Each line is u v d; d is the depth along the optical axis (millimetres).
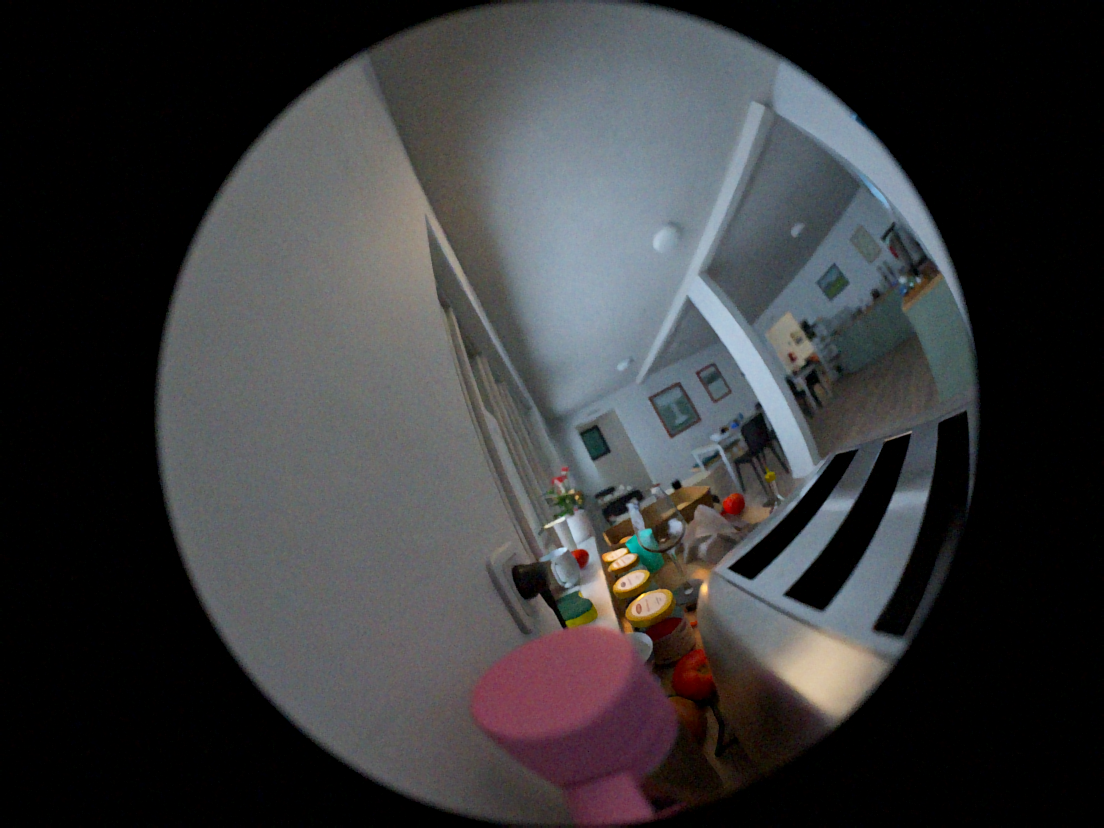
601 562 591
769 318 4922
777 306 4481
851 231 1557
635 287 2196
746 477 2911
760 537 138
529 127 617
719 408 5073
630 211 1316
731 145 795
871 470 82
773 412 1941
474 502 233
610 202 1204
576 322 2354
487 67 254
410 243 336
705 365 5377
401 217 311
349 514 81
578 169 924
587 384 4108
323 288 99
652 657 181
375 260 187
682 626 217
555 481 2494
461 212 921
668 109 580
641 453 4912
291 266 66
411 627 75
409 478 146
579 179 989
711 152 877
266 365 51
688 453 4849
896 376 1156
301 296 77
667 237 1556
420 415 202
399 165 353
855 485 89
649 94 491
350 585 59
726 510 557
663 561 542
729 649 67
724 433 3063
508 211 1039
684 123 669
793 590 72
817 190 1111
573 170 922
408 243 324
